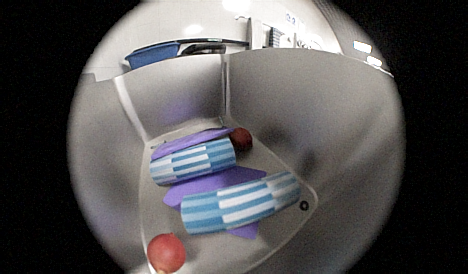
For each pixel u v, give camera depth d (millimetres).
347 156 131
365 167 89
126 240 75
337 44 1683
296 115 215
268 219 181
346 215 69
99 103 109
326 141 168
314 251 62
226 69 378
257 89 294
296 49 144
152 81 266
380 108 59
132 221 121
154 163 188
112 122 163
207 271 97
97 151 97
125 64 347
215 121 490
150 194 205
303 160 233
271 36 896
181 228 158
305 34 1077
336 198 130
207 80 382
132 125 277
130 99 245
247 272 97
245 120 410
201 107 438
